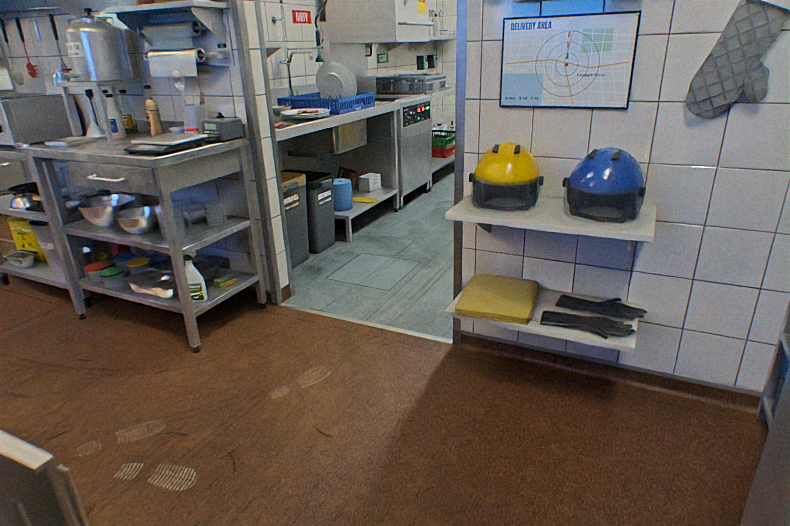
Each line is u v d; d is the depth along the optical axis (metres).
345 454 1.761
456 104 1.971
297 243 3.255
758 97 1.528
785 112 1.546
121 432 1.899
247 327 2.591
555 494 1.578
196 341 2.368
